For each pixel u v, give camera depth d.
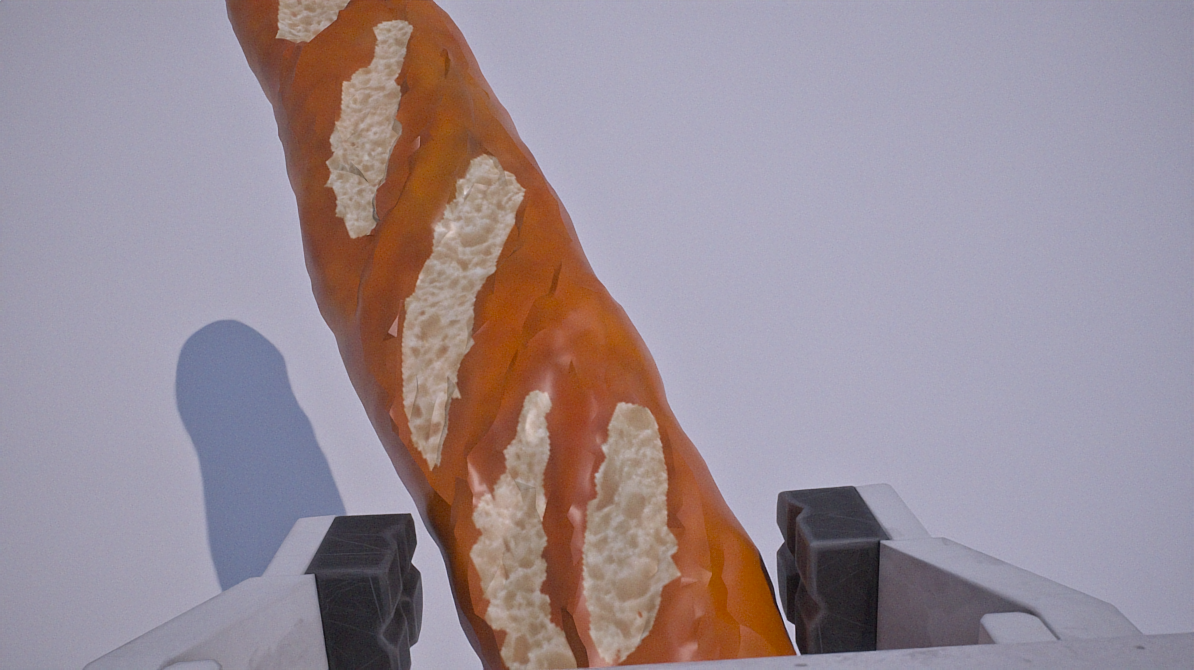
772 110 0.399
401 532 0.113
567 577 0.105
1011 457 0.292
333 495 0.295
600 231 0.360
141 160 0.398
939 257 0.344
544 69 0.423
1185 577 0.266
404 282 0.124
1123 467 0.288
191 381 0.325
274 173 0.389
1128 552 0.271
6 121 0.419
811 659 0.070
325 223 0.135
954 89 0.401
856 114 0.394
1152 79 0.399
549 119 0.402
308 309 0.343
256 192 0.382
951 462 0.292
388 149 0.139
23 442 0.313
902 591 0.101
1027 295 0.331
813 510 0.111
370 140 0.140
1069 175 0.366
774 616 0.109
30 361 0.334
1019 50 0.416
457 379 0.119
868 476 0.290
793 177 0.373
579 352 0.118
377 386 0.119
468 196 0.133
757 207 0.364
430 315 0.124
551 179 0.379
